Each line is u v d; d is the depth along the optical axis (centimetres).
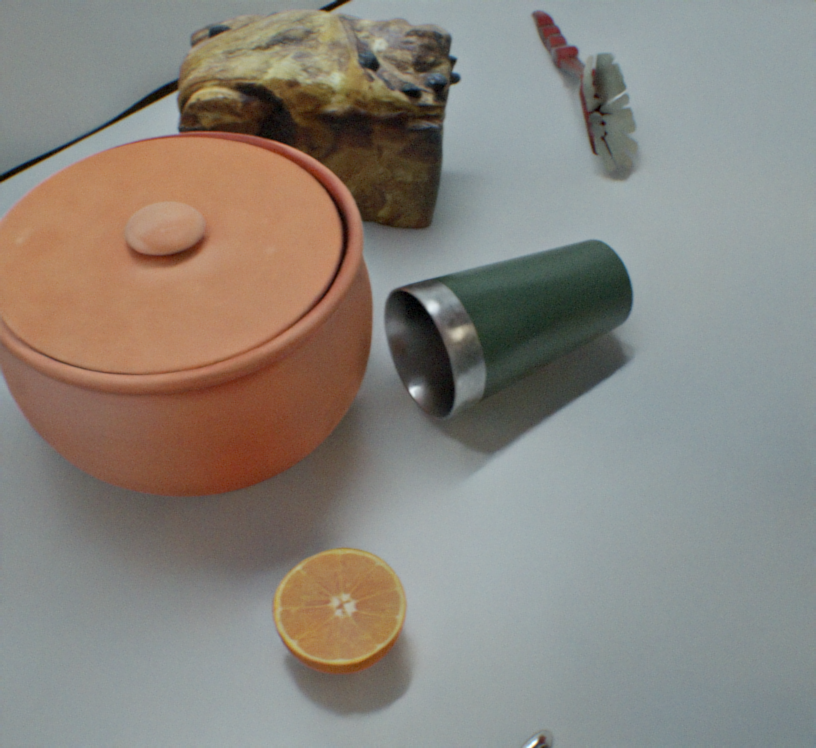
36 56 85.8
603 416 70.7
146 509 66.6
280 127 77.2
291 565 63.7
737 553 63.5
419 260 81.2
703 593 61.8
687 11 104.1
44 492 67.7
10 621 61.6
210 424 58.7
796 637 59.8
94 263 61.4
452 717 57.2
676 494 66.4
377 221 83.6
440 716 57.2
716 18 103.1
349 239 62.9
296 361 59.7
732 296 77.9
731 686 58.0
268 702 58.0
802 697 57.5
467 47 100.8
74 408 58.8
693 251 81.2
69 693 58.6
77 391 58.0
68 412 59.1
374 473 68.0
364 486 67.4
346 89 74.1
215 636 60.7
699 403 71.2
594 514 65.6
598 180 87.1
